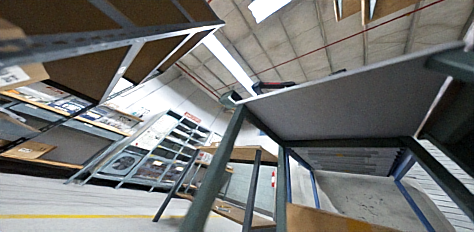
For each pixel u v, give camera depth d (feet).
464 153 1.253
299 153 3.116
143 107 8.687
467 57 0.720
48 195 3.432
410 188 2.957
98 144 7.082
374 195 3.154
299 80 11.063
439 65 0.810
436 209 2.583
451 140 1.315
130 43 1.321
